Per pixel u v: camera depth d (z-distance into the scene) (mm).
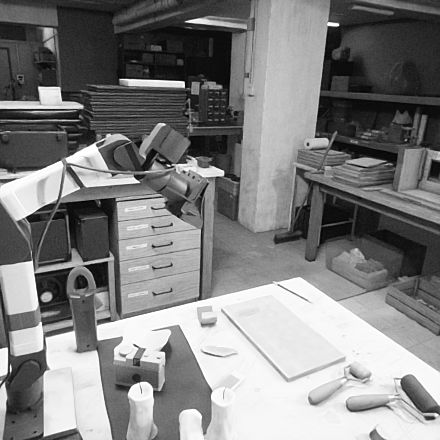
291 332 1116
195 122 5931
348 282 3207
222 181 4603
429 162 2729
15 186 674
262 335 1098
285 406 881
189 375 959
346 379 940
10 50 9508
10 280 715
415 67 5046
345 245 3941
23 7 7057
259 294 1338
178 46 8217
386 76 5721
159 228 2486
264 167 3953
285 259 3575
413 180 2784
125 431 802
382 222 4649
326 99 6593
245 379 955
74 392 895
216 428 761
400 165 2725
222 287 3049
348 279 3257
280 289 1376
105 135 2387
